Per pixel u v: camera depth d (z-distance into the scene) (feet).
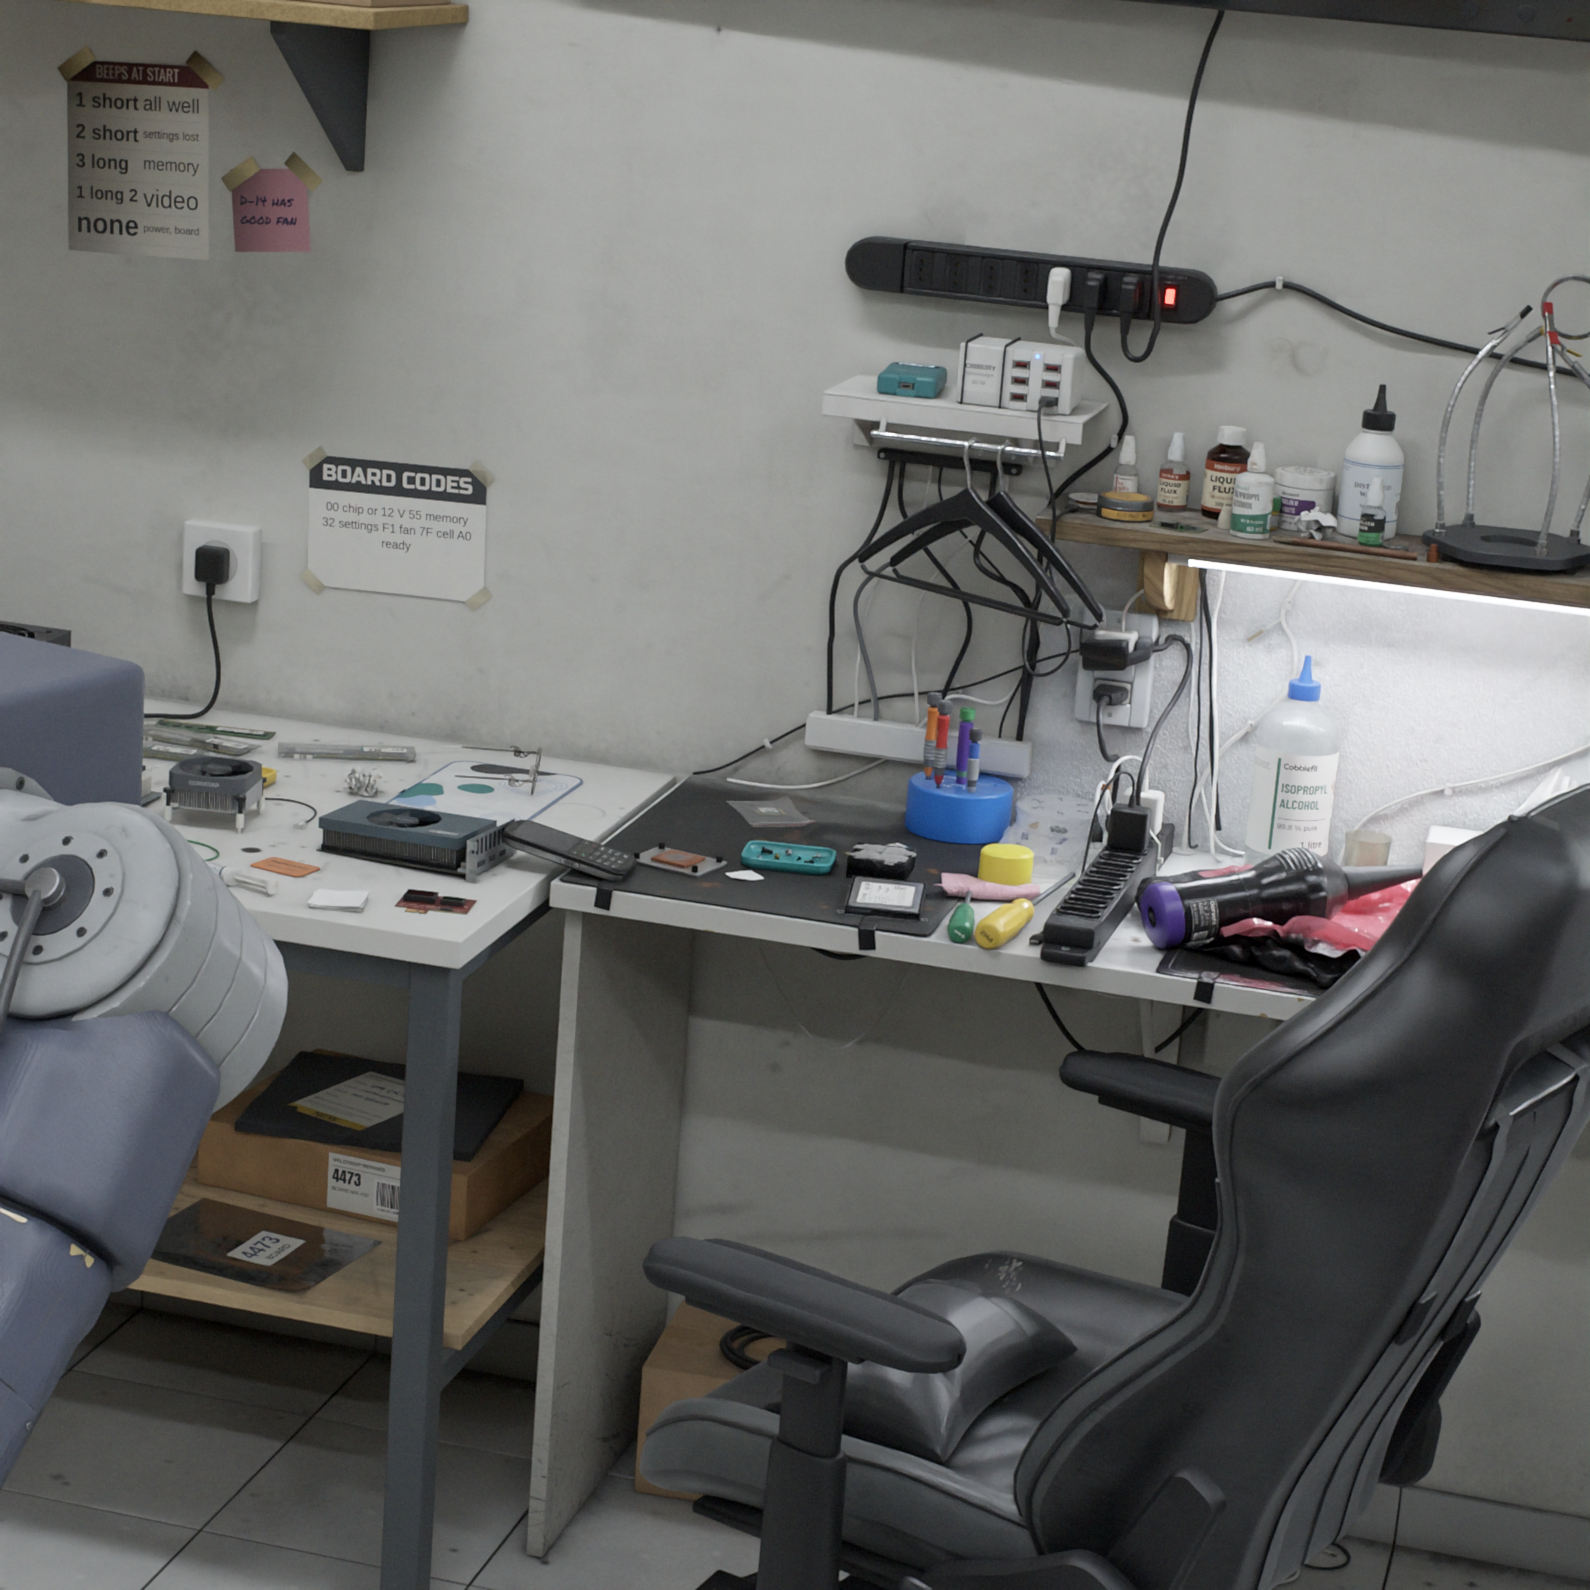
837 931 11.165
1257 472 11.570
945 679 12.458
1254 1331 8.935
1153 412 12.041
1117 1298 10.747
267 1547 12.072
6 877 4.777
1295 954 11.018
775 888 11.476
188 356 12.940
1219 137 11.767
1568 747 11.922
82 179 12.885
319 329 12.779
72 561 13.260
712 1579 9.991
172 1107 4.716
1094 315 11.811
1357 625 12.017
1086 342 11.838
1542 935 8.505
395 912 10.952
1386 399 11.821
